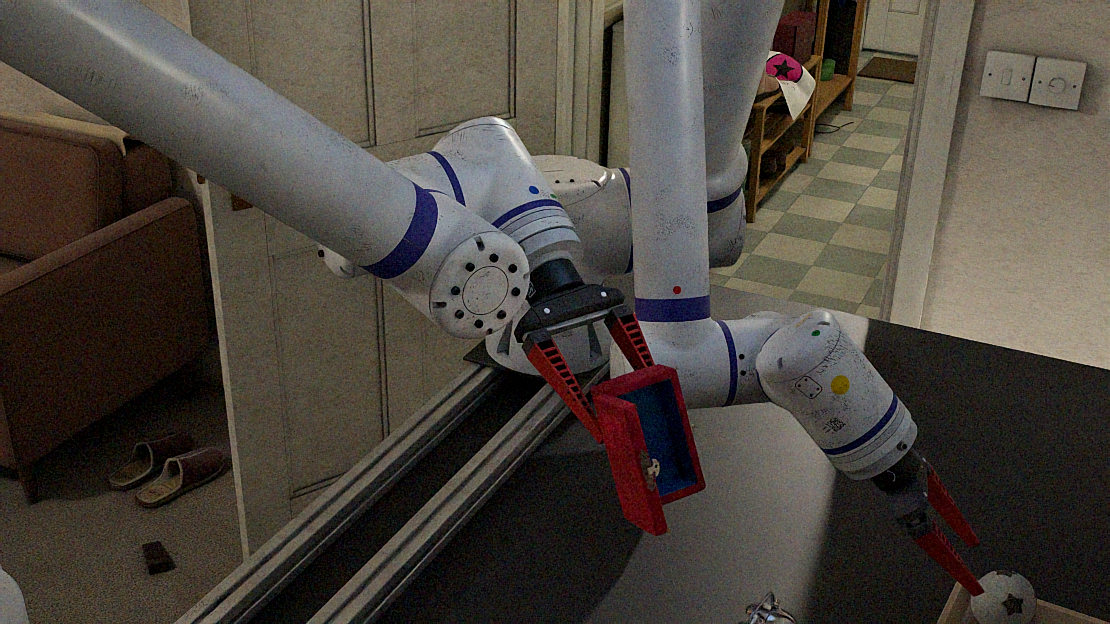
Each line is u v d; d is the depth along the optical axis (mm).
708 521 1607
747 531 1589
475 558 1528
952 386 1937
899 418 1324
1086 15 2254
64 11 824
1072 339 2502
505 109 2681
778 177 5079
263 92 943
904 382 1945
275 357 2547
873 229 4788
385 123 2498
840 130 5872
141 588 2802
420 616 1430
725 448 1763
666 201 1373
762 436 1794
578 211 1758
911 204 2523
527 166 1242
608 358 1892
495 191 1216
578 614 1439
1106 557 1558
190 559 2899
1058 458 1759
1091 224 2397
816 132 5835
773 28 1548
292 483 2710
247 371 2519
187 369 3501
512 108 2682
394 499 1634
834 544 1569
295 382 2615
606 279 2259
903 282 2596
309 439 2693
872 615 1450
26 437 2935
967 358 2020
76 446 3313
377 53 2428
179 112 892
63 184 3150
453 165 1212
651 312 1397
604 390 1114
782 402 1346
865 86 6542
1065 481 1708
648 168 1376
